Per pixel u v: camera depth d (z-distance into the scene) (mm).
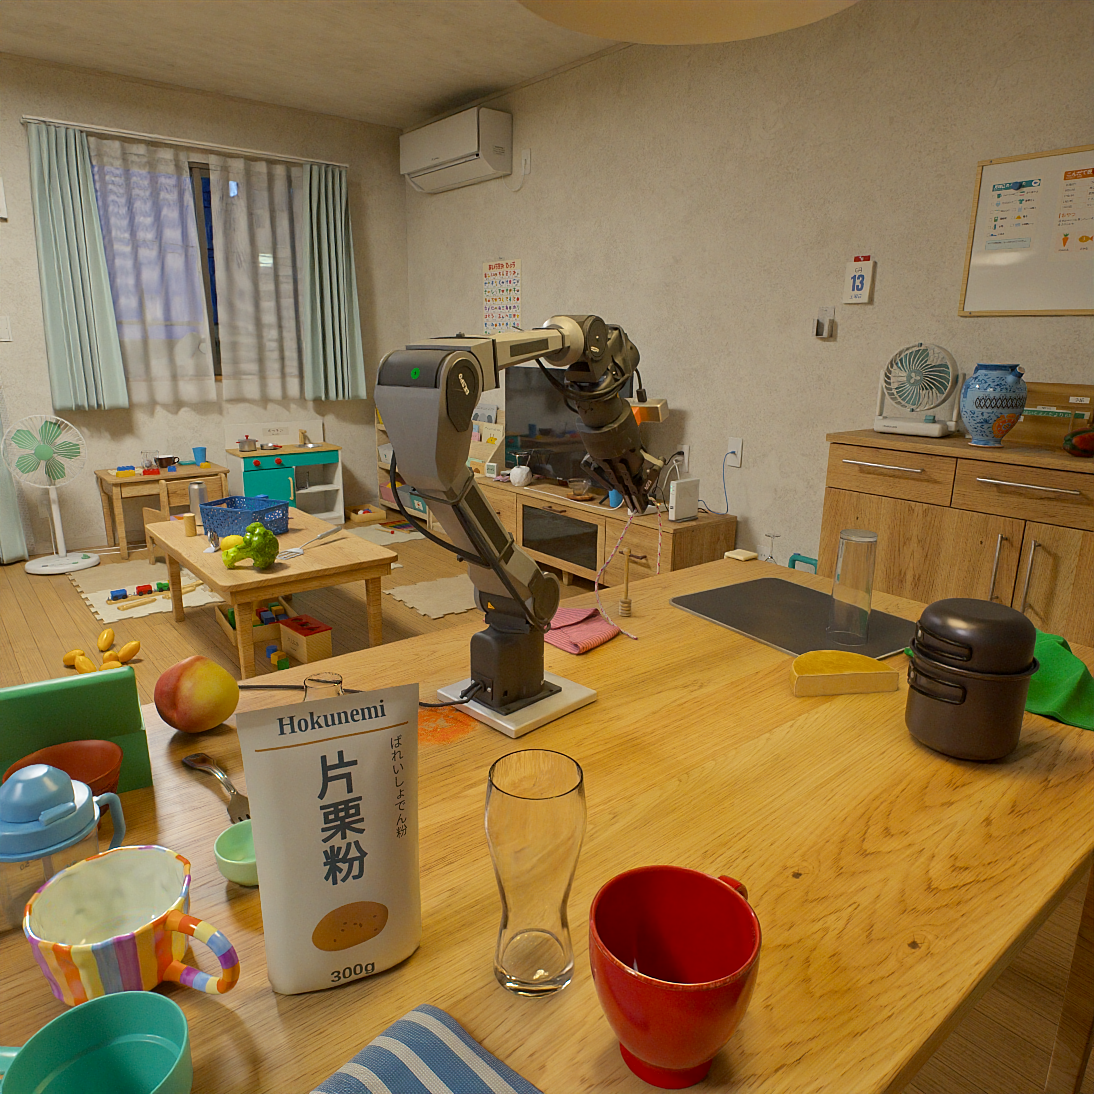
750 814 716
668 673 1020
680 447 3480
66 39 3407
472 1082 440
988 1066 1238
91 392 3946
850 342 2790
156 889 565
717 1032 419
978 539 2155
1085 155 2156
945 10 2382
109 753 693
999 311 2383
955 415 2370
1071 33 2143
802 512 3050
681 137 3230
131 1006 424
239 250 4363
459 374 696
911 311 2605
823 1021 496
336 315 4655
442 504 757
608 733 861
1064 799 744
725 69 3018
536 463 3875
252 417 4638
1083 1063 1144
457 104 4323
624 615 1228
